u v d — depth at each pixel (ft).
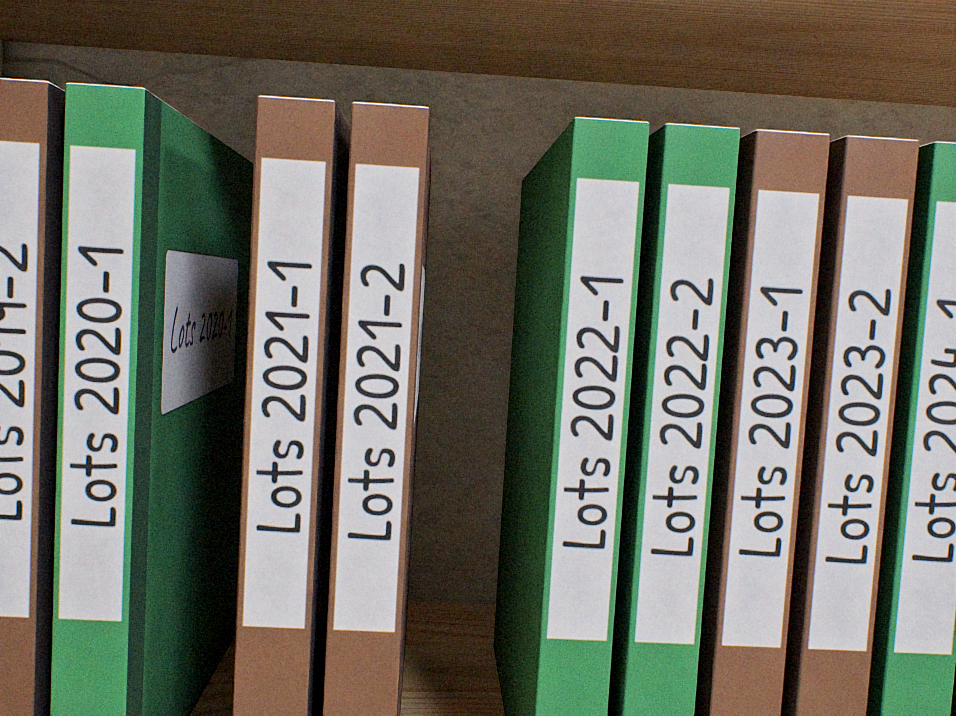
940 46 1.665
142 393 1.188
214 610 1.682
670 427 1.194
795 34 1.644
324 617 1.357
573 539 1.200
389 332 1.168
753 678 1.225
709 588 1.256
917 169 1.220
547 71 2.024
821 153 1.174
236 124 2.114
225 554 1.751
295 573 1.187
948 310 1.198
